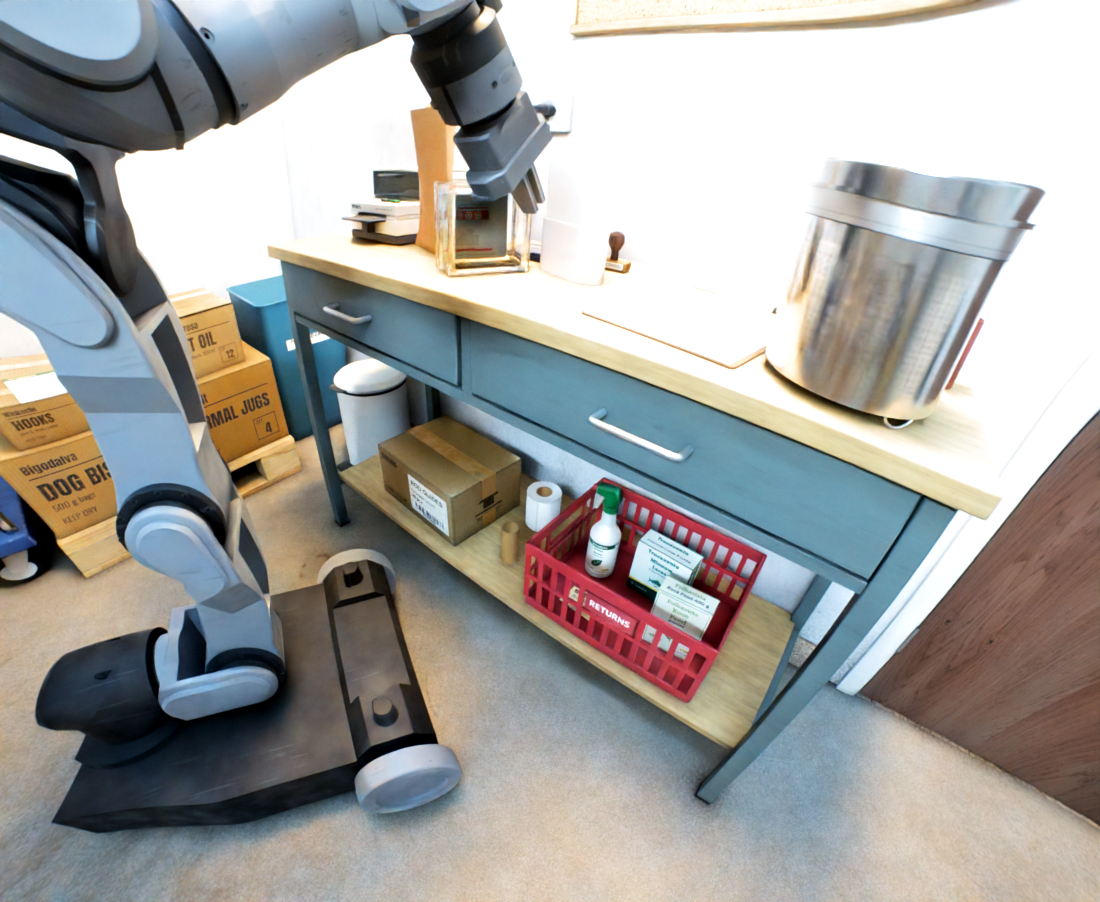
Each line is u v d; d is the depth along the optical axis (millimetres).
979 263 322
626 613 845
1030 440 640
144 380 414
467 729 961
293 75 258
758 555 960
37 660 921
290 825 738
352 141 1355
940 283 334
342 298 869
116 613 1049
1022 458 656
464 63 339
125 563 1190
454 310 661
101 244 358
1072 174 516
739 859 757
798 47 625
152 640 677
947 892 719
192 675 695
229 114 243
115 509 1152
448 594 1271
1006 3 500
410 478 1178
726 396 467
